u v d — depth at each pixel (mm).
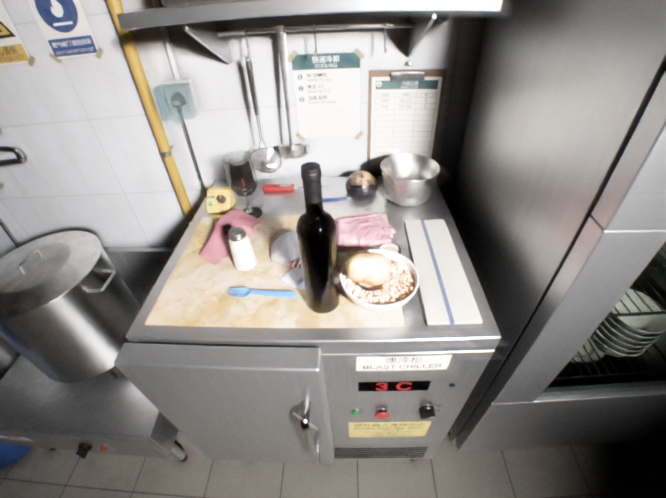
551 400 825
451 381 741
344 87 964
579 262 503
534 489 1138
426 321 660
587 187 479
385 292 664
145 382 654
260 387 645
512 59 690
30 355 940
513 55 684
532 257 643
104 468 1235
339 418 891
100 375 1150
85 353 1008
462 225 1067
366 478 1205
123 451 1062
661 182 394
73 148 1096
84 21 841
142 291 1482
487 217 865
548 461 1208
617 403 843
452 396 794
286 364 603
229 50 893
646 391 821
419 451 1083
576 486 1133
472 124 948
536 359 679
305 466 1245
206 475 1222
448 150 1089
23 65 914
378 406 834
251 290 727
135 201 1243
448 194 1201
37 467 1230
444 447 1278
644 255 478
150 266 1432
